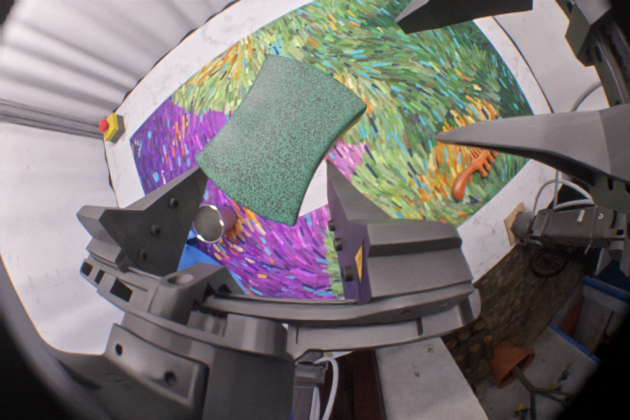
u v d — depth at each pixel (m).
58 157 0.303
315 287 0.418
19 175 0.140
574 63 0.175
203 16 0.454
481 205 0.379
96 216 0.051
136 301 0.054
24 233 0.125
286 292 0.425
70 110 0.339
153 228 0.080
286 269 0.426
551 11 0.156
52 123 0.269
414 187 0.400
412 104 0.404
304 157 0.109
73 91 0.304
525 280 1.053
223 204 0.446
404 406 0.469
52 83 0.213
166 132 0.472
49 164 0.261
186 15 0.407
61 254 0.225
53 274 0.173
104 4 0.197
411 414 0.405
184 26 0.452
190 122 0.463
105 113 0.490
